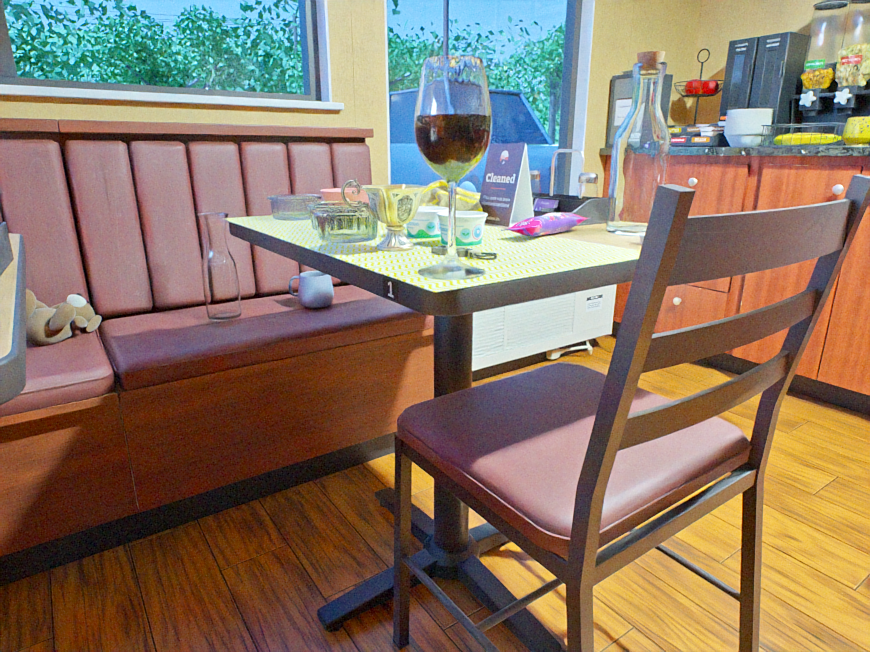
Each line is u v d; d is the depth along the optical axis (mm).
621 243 851
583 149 2480
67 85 1440
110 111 1456
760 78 2330
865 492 1506
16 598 1145
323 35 1738
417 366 1608
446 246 765
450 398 930
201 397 1272
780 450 1718
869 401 1937
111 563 1243
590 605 624
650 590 1169
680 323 2380
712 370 2346
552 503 653
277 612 1111
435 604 1132
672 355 542
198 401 1270
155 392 1180
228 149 1567
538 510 648
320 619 1068
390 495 1427
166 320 1427
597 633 1064
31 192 1331
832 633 1065
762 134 2003
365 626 1079
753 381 682
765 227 533
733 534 1340
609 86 2478
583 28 2370
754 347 2141
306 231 966
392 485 1535
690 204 454
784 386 770
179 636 1056
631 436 571
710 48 2693
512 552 1279
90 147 1385
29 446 1101
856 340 1861
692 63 2770
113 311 1469
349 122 1833
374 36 1811
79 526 1189
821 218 601
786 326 663
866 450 1718
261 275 1675
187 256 1549
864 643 1043
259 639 1050
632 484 690
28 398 1053
